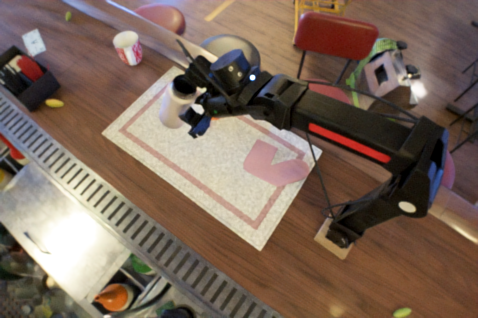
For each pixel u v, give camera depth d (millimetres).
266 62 2441
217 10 2722
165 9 1594
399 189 374
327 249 735
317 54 2504
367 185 817
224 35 1519
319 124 405
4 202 1063
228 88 474
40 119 885
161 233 760
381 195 435
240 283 694
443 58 2570
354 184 818
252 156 840
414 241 748
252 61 1437
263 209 773
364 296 685
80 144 849
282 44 2544
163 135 865
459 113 2234
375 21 2752
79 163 843
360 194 805
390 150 356
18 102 913
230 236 743
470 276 705
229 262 715
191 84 593
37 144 867
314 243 741
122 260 996
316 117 401
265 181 809
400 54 2025
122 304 902
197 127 543
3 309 1521
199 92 941
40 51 1018
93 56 1008
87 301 930
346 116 392
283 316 665
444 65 2528
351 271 712
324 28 1160
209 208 770
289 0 2837
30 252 991
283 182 805
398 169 368
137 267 943
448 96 2359
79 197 796
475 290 688
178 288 688
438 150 383
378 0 2920
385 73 1947
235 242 737
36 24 1089
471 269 713
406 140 349
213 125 886
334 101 410
